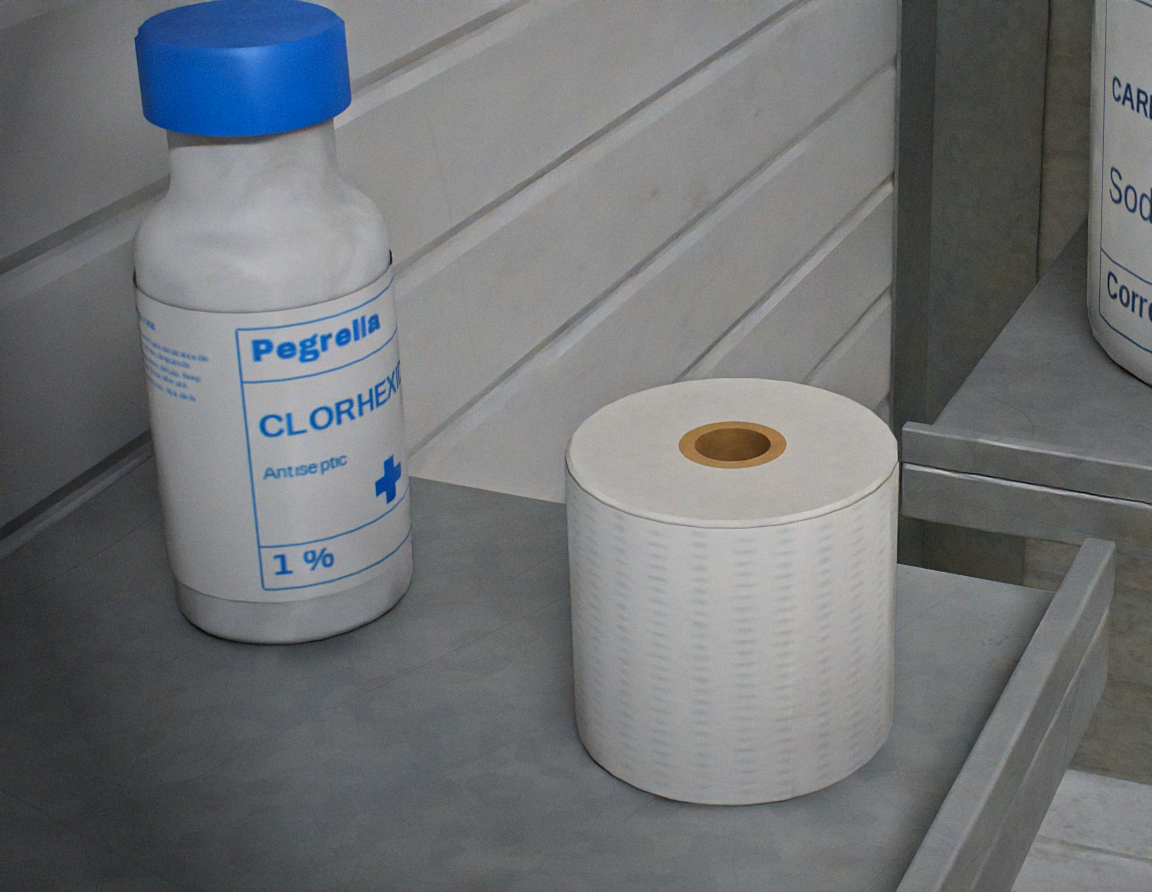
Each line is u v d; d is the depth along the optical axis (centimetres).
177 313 36.2
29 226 41.1
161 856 33.1
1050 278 82.2
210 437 36.9
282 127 35.5
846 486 33.6
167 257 36.1
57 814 34.1
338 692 37.3
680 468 34.1
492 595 40.4
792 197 80.7
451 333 57.4
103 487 44.5
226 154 35.7
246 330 36.0
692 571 32.9
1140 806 105.6
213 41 35.2
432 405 56.9
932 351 100.1
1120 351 74.2
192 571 38.3
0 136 40.0
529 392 62.2
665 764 34.3
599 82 63.7
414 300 55.3
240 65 34.9
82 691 37.3
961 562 103.7
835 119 84.2
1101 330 75.6
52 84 41.2
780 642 33.4
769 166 78.3
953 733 36.4
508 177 59.2
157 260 36.2
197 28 35.9
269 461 37.0
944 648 38.9
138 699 37.1
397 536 39.2
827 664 34.0
